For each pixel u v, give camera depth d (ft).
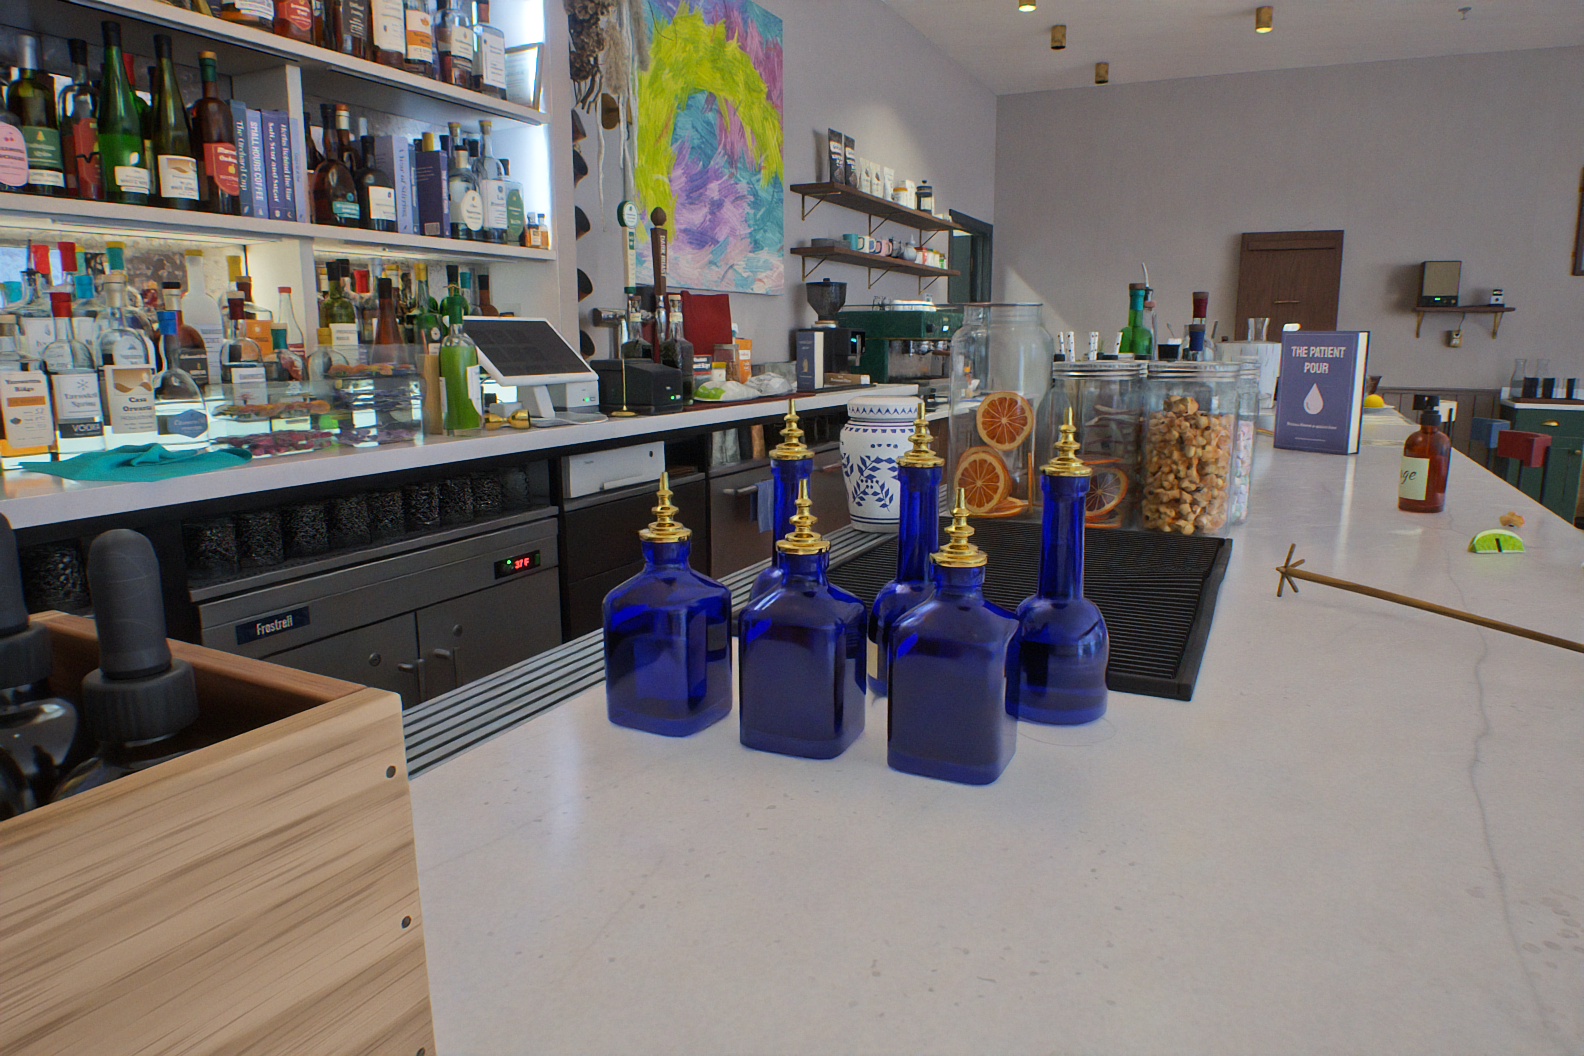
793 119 15.234
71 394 5.400
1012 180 25.207
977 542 3.059
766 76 14.079
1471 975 0.998
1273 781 1.460
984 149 24.398
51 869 0.545
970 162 23.457
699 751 1.582
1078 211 24.641
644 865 1.235
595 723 1.697
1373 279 22.099
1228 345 9.501
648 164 11.728
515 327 8.019
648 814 1.370
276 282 7.295
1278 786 1.443
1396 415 8.747
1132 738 1.625
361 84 7.482
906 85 19.363
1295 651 2.073
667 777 1.487
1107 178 24.206
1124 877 1.202
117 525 4.619
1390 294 22.003
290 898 0.687
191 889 0.621
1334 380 5.638
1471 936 1.065
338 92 7.707
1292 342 5.835
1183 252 23.751
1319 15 18.381
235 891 0.649
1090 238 24.631
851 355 15.305
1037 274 25.351
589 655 2.189
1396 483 4.528
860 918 1.120
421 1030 0.806
